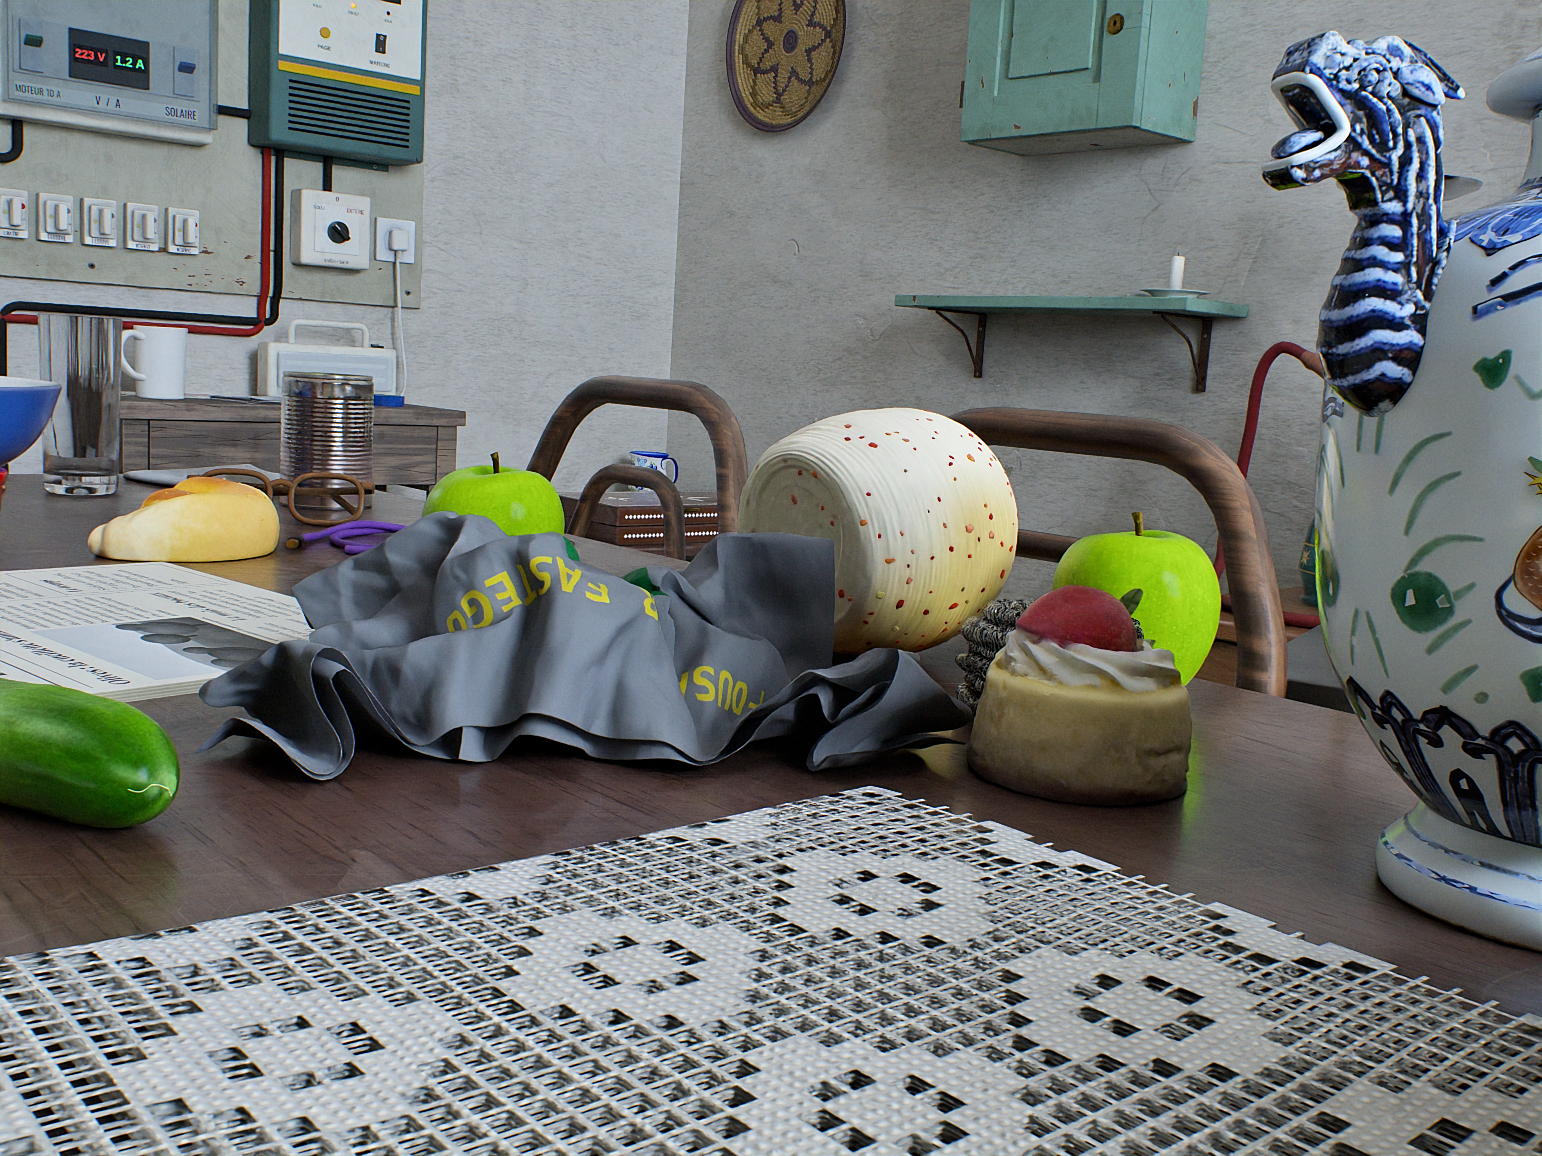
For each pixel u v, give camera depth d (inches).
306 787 18.31
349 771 19.10
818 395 122.08
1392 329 14.69
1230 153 92.45
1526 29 78.85
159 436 94.65
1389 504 15.14
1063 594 20.81
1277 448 90.99
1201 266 94.39
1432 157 14.69
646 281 133.96
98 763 15.69
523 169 124.12
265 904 14.48
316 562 36.58
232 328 109.52
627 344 133.63
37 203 99.32
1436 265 14.80
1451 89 14.68
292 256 111.09
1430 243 14.83
